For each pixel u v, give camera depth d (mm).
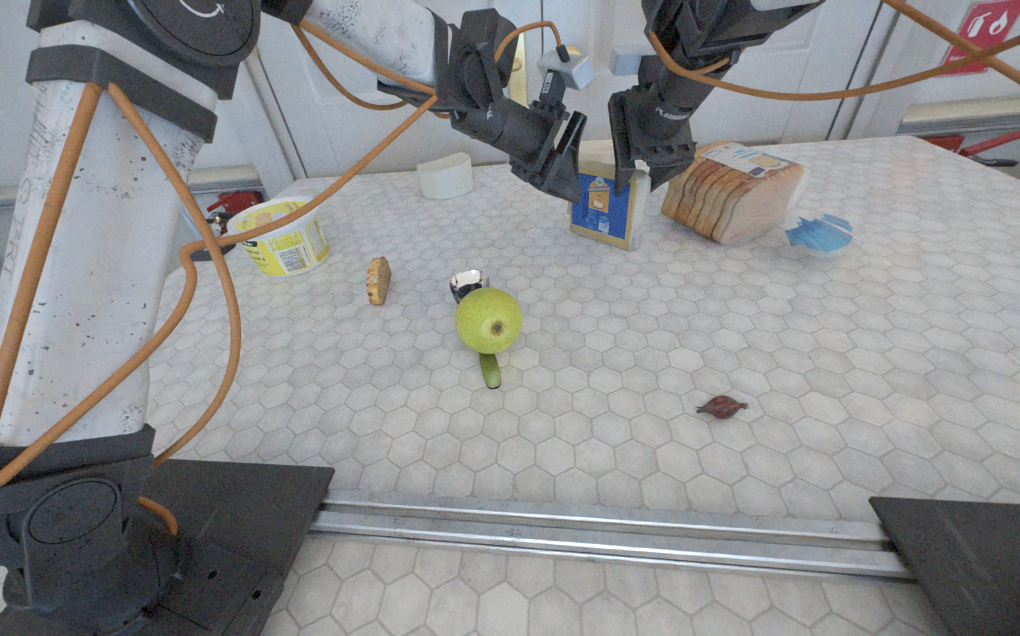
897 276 505
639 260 598
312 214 646
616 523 286
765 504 311
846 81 914
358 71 990
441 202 857
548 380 434
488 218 770
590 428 381
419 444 388
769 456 341
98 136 186
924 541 249
